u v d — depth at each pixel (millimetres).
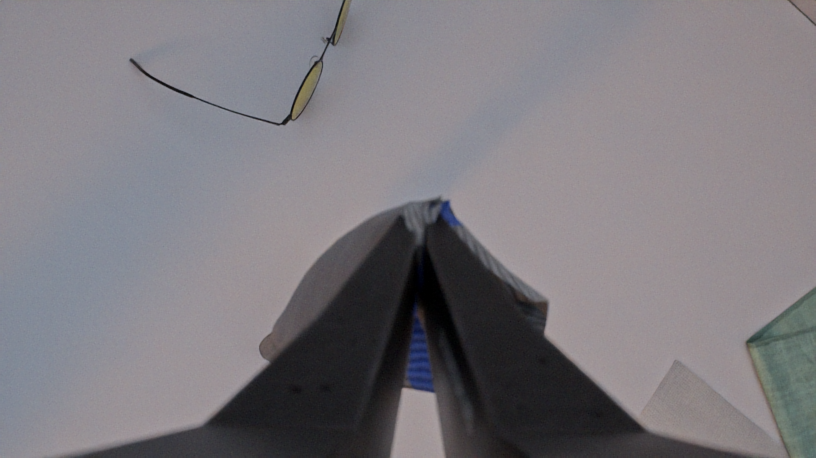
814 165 527
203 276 443
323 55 451
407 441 433
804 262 503
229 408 67
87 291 431
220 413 66
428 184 480
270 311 443
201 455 50
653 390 462
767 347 473
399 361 95
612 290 477
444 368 93
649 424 455
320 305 141
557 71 516
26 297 425
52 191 444
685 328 477
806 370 478
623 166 503
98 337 425
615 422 65
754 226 505
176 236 448
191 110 471
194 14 490
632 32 535
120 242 442
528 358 75
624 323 472
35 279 428
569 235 483
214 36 488
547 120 504
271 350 421
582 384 71
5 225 434
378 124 486
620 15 538
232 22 492
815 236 511
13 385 410
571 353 462
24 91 459
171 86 446
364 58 498
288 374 72
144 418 416
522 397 69
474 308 85
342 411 67
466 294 88
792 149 528
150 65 476
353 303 85
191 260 445
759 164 520
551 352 76
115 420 413
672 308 480
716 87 533
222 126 471
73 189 447
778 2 565
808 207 516
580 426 65
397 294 88
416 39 508
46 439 404
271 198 463
